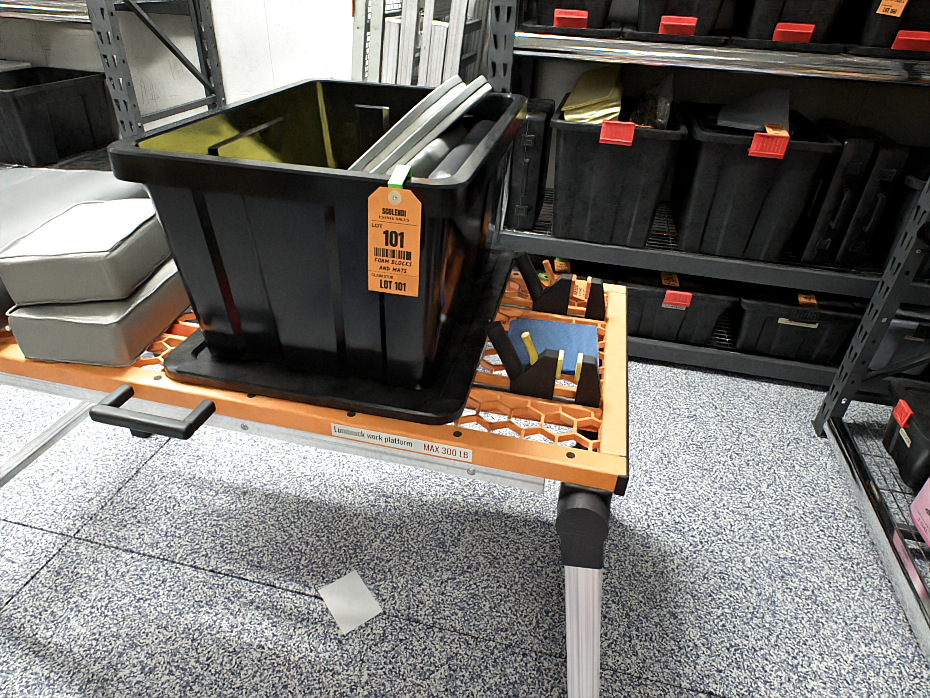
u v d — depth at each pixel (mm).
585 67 2354
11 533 1502
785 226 1926
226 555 1475
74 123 2666
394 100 1150
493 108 1120
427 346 790
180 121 817
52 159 2594
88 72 2774
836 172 1839
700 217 1969
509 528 1585
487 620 1357
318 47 2548
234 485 1672
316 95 1162
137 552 1473
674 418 2014
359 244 720
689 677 1266
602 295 1043
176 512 1582
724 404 2093
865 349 1776
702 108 2191
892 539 1492
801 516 1666
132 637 1287
